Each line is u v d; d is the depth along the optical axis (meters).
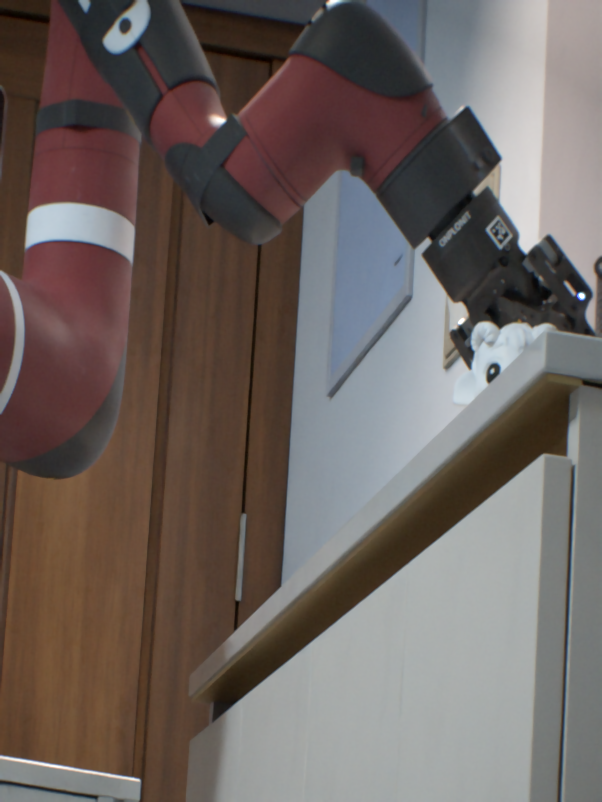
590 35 2.485
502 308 1.961
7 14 4.079
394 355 3.340
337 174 3.859
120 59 2.032
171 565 4.000
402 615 1.610
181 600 3.995
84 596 3.974
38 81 4.072
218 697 2.445
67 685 3.948
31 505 3.978
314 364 3.909
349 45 1.935
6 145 4.046
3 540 3.953
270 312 4.087
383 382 3.394
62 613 3.963
